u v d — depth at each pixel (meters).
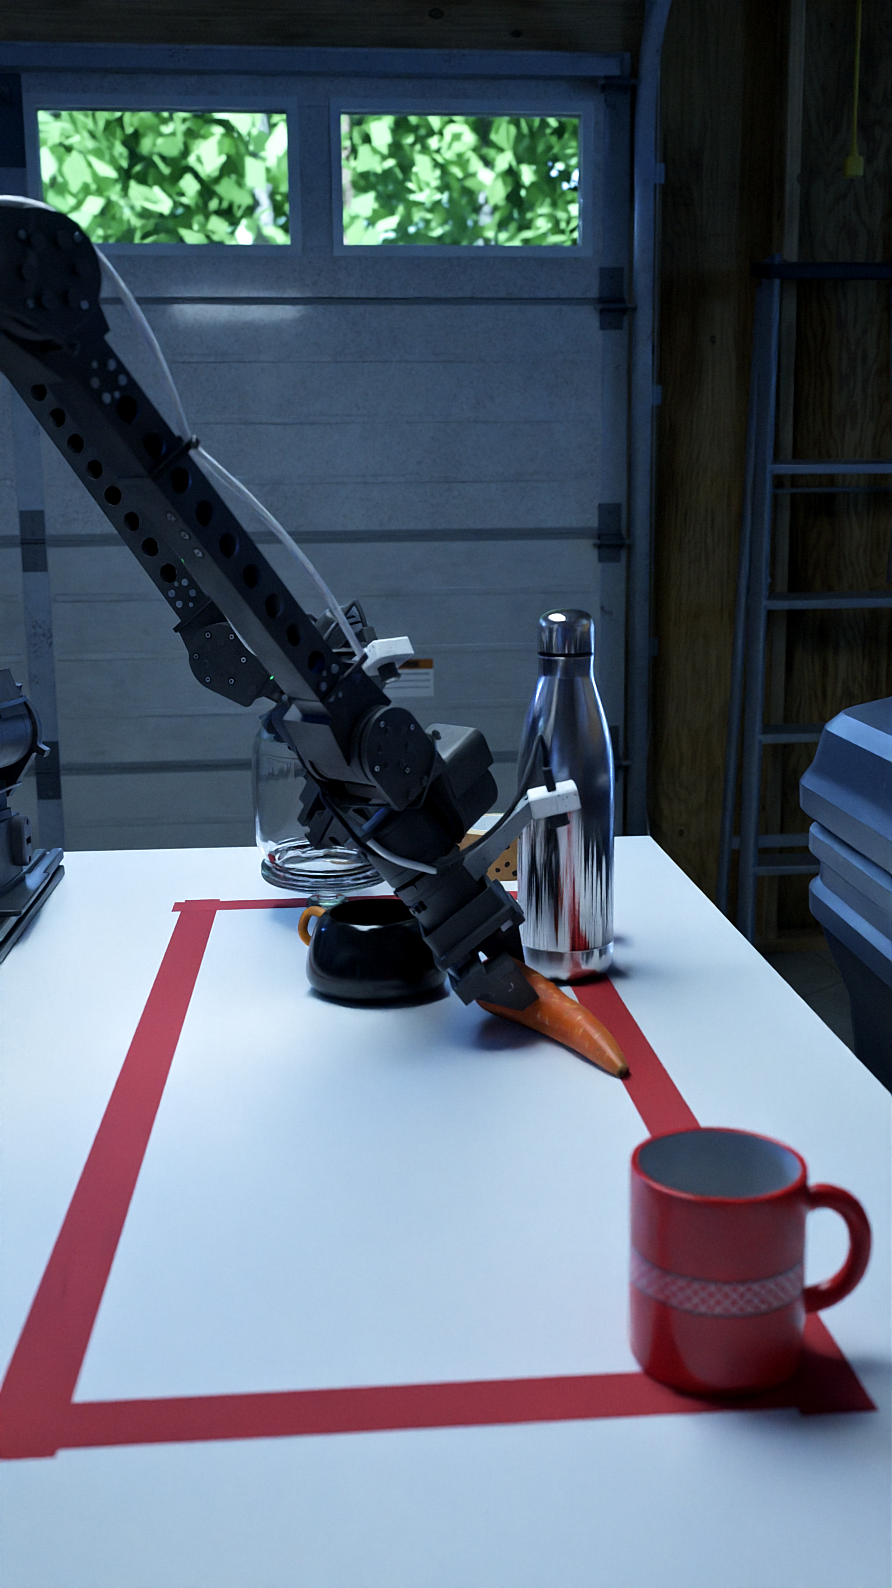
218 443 3.502
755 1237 0.661
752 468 3.631
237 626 1.010
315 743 1.070
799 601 3.547
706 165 3.652
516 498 3.598
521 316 3.521
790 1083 1.036
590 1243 0.818
